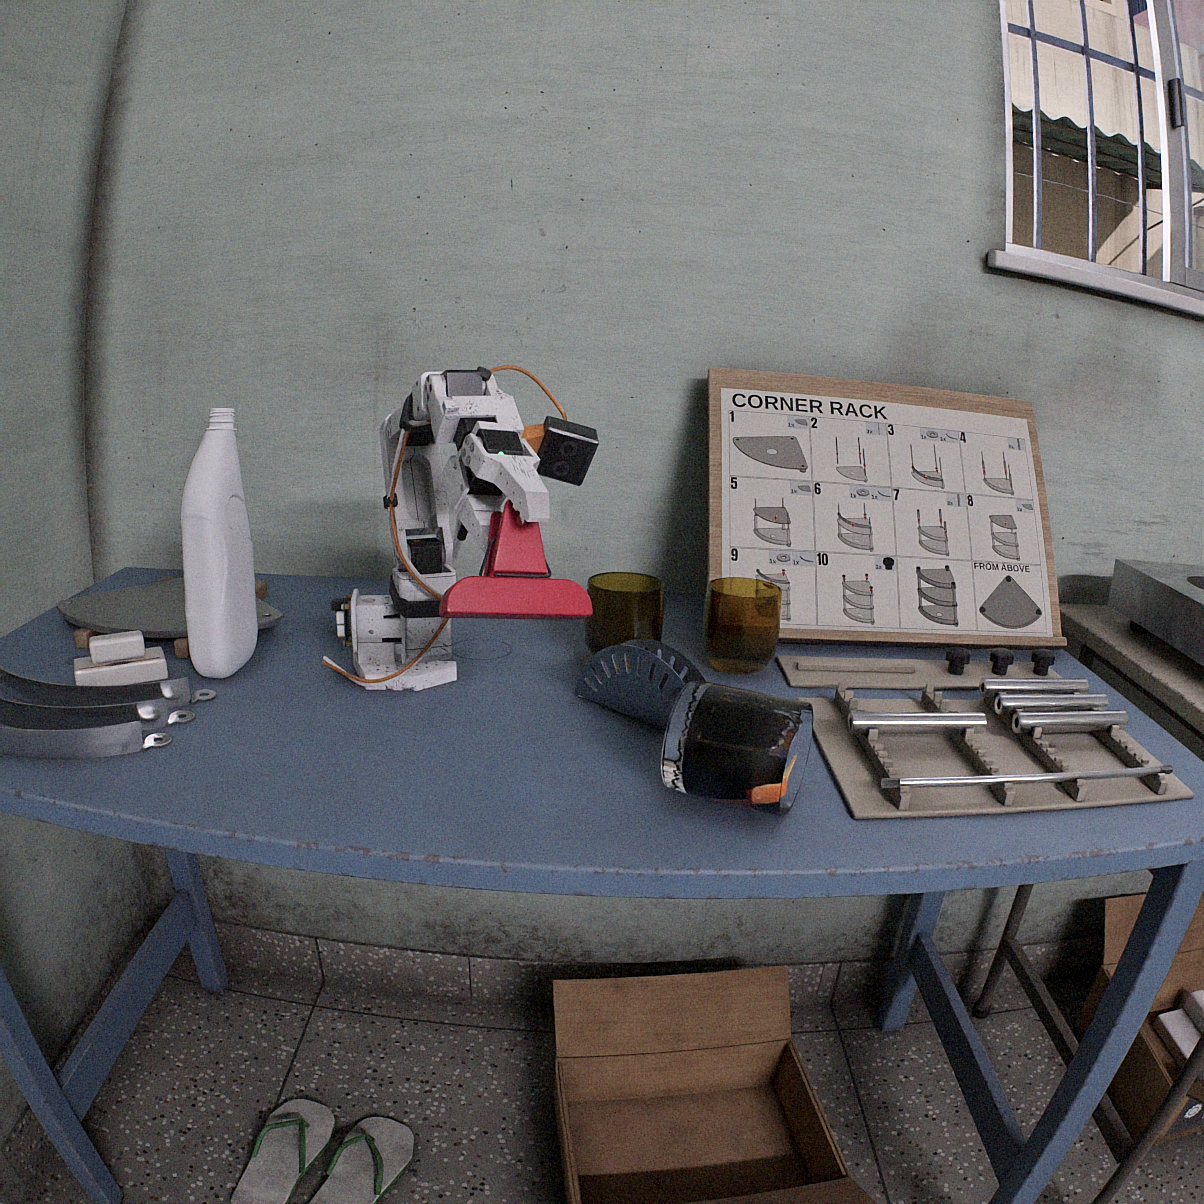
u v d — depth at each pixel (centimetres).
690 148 102.7
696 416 112.5
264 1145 95.3
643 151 102.8
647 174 103.7
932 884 54.9
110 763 59.4
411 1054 121.7
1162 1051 114.4
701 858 55.5
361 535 115.8
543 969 135.2
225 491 74.6
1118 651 97.6
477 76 99.2
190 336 107.5
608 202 104.6
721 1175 100.6
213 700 73.3
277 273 105.8
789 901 133.1
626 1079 114.6
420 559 76.7
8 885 88.6
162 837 53.2
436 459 79.4
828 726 75.6
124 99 96.5
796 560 99.6
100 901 113.7
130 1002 96.6
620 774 66.6
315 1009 128.5
